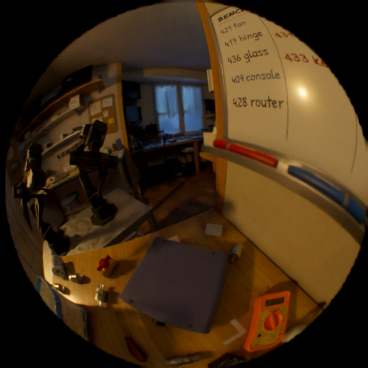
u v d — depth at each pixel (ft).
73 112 2.632
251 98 0.497
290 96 0.283
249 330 0.225
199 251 0.721
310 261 0.337
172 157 9.022
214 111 8.738
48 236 0.806
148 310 0.360
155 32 1.279
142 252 0.908
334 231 0.206
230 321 0.346
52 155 2.865
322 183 0.200
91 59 1.339
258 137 0.581
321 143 0.239
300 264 0.415
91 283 0.522
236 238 0.969
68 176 2.547
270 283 0.512
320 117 0.189
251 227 0.889
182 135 8.371
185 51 3.006
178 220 4.747
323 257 0.241
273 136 0.486
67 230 1.470
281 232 0.602
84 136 0.852
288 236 0.544
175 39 1.949
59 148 3.035
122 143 4.847
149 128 6.915
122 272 0.707
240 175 0.876
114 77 3.025
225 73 0.541
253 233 0.877
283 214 0.577
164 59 3.588
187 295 0.459
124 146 4.959
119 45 1.402
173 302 0.420
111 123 4.126
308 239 0.388
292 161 0.421
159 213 5.182
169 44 2.283
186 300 0.431
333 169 0.205
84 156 0.739
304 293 0.261
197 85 7.003
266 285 0.511
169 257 0.693
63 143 3.097
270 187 0.644
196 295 0.455
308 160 0.336
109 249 0.896
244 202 0.911
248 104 0.538
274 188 0.615
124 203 2.300
